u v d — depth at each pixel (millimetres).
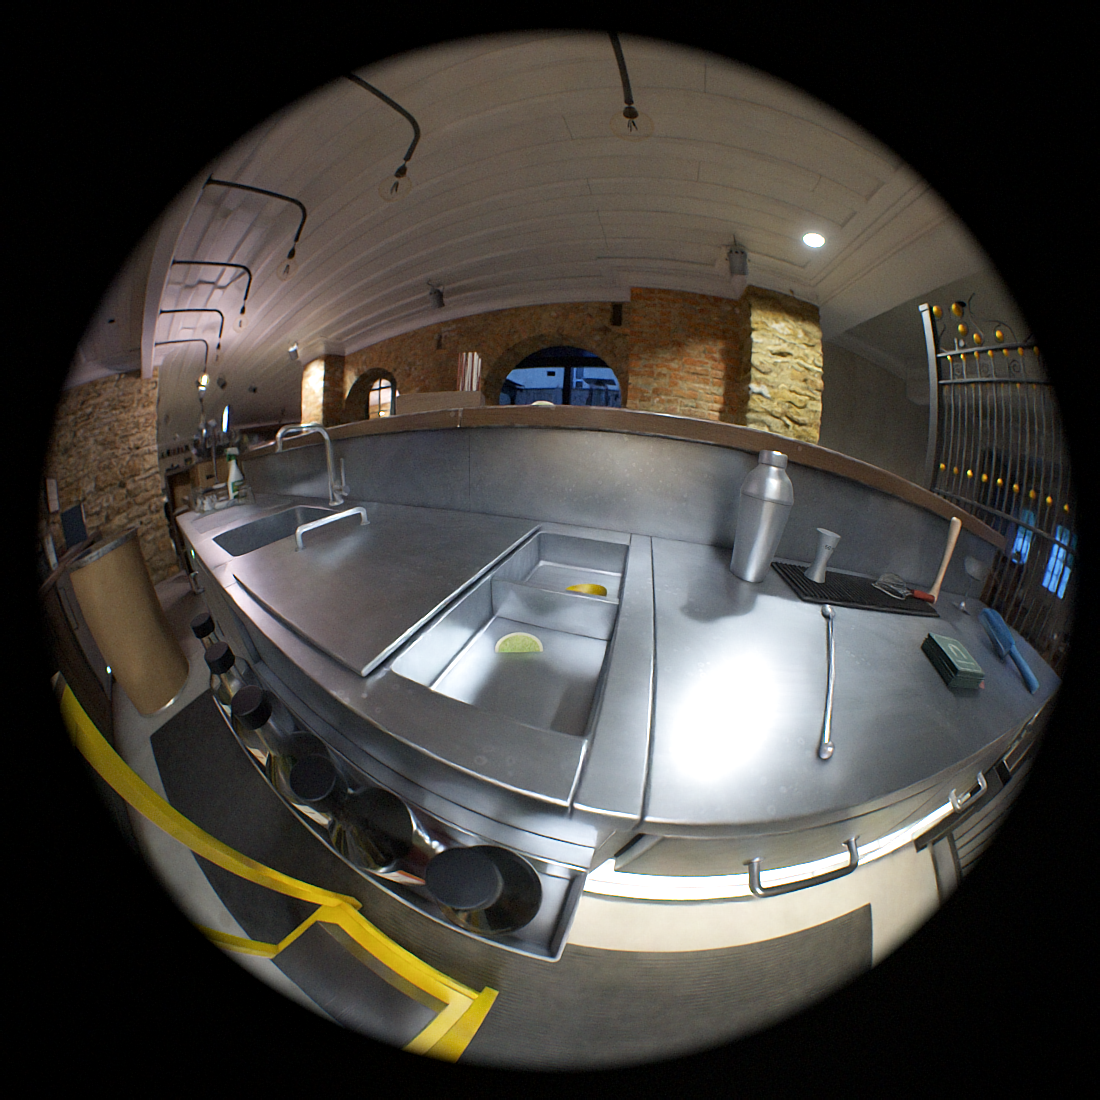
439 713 173
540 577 521
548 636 366
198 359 1222
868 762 96
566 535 548
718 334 1771
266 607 240
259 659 331
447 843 235
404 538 457
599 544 535
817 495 435
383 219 821
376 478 719
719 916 286
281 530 666
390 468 693
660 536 565
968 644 141
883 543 400
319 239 759
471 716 175
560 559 568
